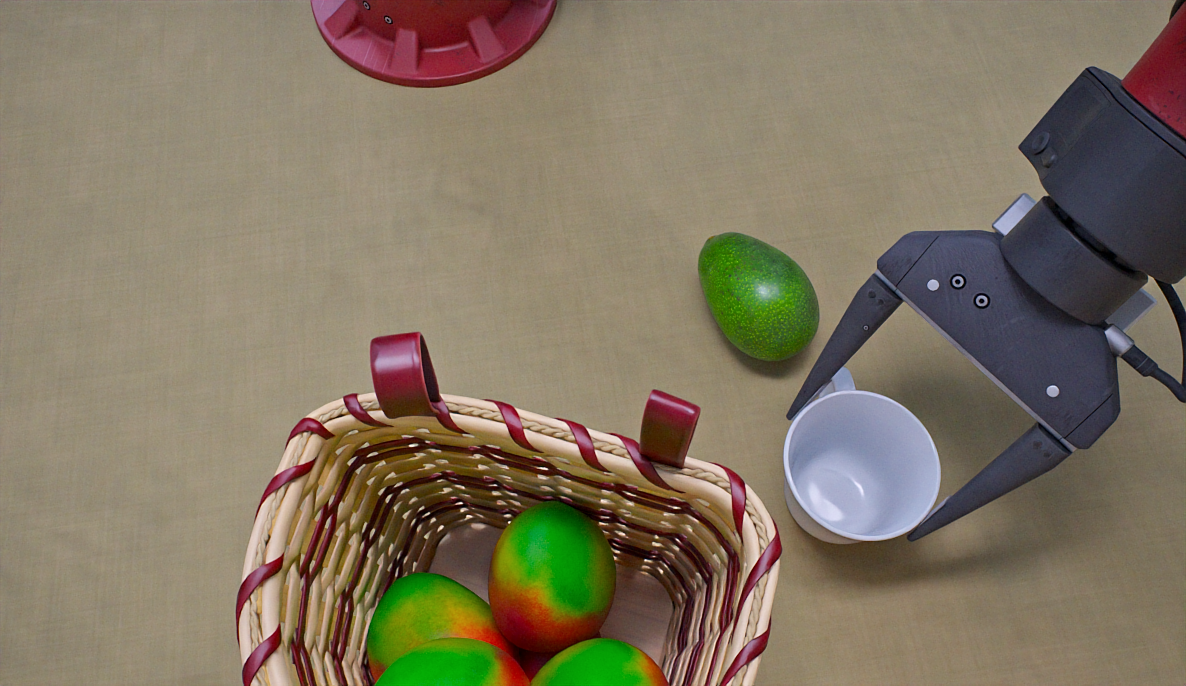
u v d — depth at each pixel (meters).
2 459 0.626
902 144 0.728
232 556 0.598
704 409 0.638
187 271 0.684
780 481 0.617
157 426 0.635
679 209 0.704
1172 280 0.420
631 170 0.719
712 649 0.415
